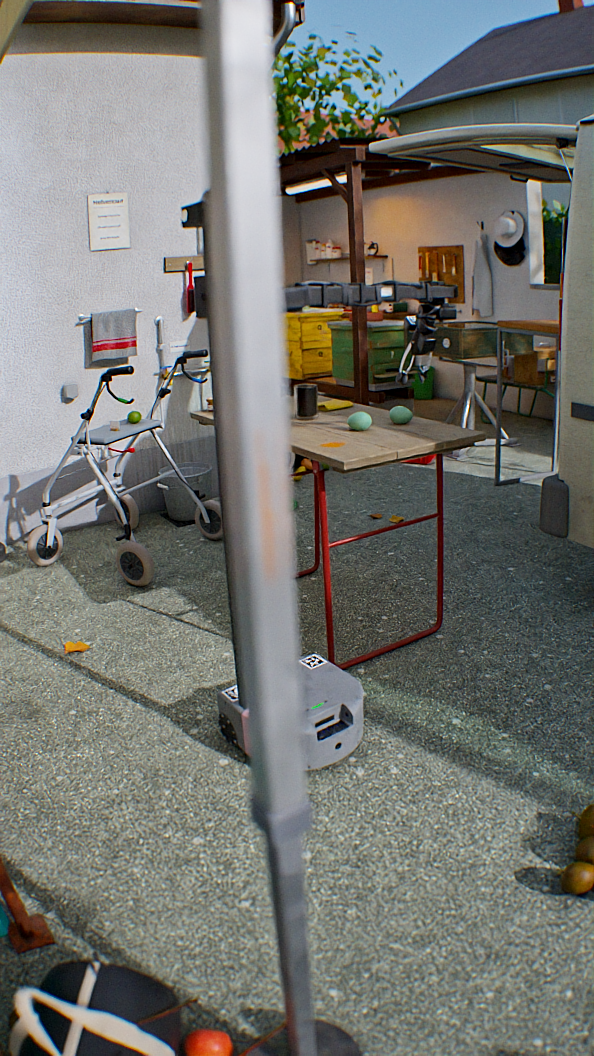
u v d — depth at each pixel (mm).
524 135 2261
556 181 3491
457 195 6038
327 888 1364
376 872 1401
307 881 1387
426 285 1735
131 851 1479
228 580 1675
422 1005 1045
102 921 1265
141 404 3678
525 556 3037
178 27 3107
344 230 7617
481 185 5753
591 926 1166
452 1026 989
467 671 2181
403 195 6652
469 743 1826
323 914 1292
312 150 4697
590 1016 951
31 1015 627
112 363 3526
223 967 1159
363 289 1607
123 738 1914
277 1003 1072
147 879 1394
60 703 2084
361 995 1082
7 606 2762
